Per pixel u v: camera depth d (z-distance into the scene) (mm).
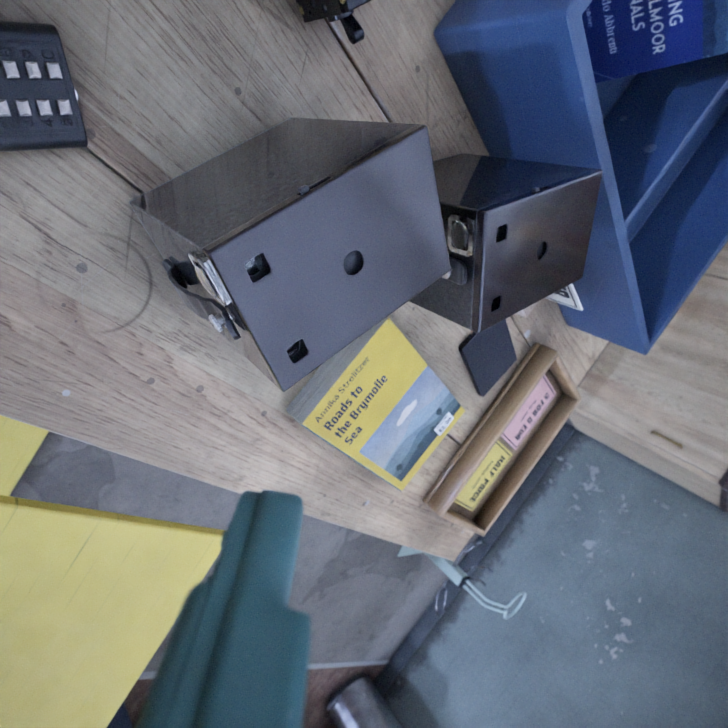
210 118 276
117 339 298
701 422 1988
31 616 361
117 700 456
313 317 221
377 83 330
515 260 296
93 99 240
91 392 302
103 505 1188
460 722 2375
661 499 2289
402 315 445
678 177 637
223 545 68
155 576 418
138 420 330
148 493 1254
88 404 304
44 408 289
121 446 330
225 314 207
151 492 1258
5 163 230
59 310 271
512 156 403
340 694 2417
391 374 427
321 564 1878
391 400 443
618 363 2291
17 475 1016
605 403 2247
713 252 569
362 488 524
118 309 291
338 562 1946
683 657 2005
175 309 312
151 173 270
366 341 394
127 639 430
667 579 2146
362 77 324
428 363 500
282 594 63
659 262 602
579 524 2449
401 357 425
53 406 292
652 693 2013
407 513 606
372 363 406
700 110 426
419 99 356
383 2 308
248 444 399
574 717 2127
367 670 2581
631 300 482
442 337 495
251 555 66
